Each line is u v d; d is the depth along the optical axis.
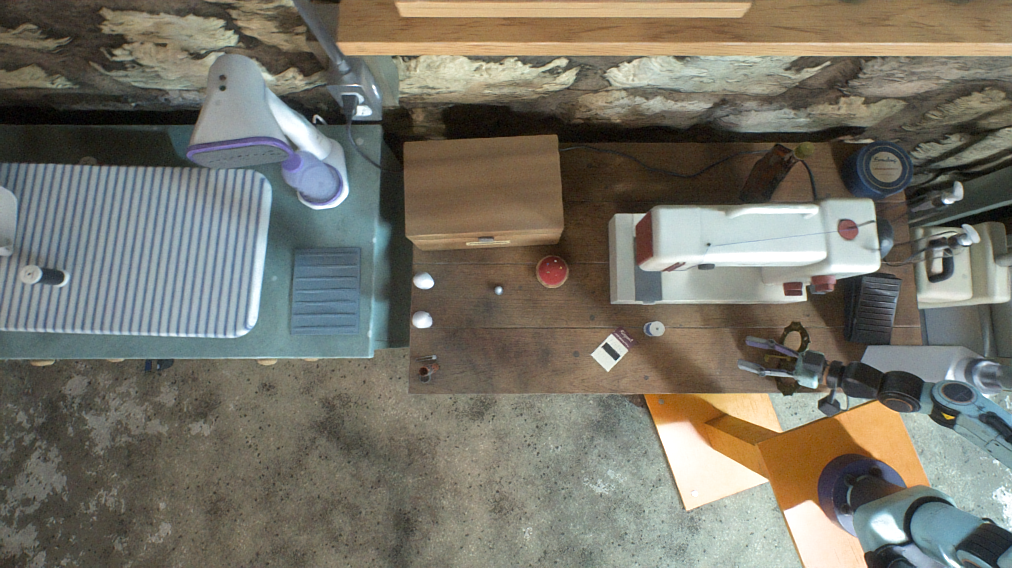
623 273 0.843
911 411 0.597
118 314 0.713
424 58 0.763
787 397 1.621
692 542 1.551
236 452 1.584
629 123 0.983
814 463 0.954
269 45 0.738
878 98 0.906
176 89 0.872
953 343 1.318
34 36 0.695
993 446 0.529
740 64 0.756
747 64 0.756
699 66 0.764
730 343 0.901
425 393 0.884
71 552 1.536
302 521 1.554
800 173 0.951
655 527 1.557
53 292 0.718
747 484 1.566
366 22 0.413
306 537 1.547
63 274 0.715
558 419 1.606
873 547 0.761
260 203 0.740
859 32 0.414
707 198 0.942
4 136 0.858
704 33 0.413
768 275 0.812
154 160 0.853
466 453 1.588
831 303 0.913
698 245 0.660
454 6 0.400
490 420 1.604
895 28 0.415
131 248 0.728
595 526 1.557
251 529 1.549
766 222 0.666
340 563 1.536
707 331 0.904
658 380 0.890
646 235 0.689
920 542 0.740
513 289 0.914
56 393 1.609
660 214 0.667
